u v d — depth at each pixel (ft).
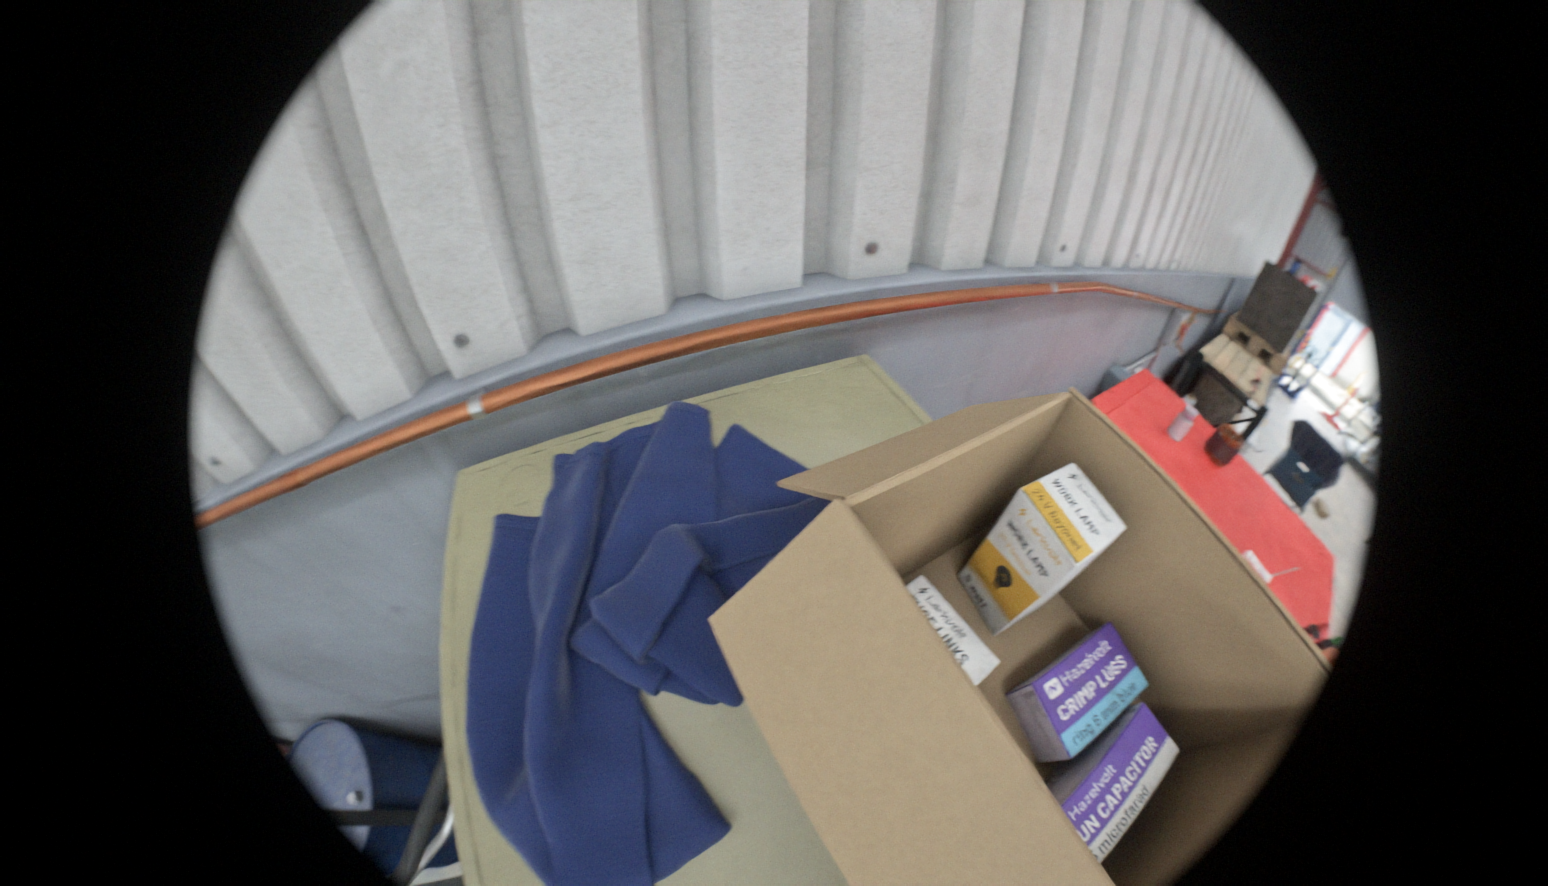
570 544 0.926
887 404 1.524
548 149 0.863
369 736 2.094
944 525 0.852
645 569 0.880
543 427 1.393
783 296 1.534
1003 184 1.722
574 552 0.906
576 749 0.593
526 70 0.673
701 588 0.865
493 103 0.739
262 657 1.100
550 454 1.312
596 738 0.634
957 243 1.762
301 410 0.818
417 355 1.114
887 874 0.296
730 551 0.995
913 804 0.329
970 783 0.303
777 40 0.879
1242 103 1.710
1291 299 3.888
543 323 1.339
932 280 1.745
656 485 1.127
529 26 0.572
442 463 1.243
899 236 1.615
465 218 0.862
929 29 0.952
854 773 0.393
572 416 1.427
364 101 0.453
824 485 0.697
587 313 1.293
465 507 1.113
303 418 0.837
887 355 1.946
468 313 1.059
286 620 1.113
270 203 0.422
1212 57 1.206
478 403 1.074
